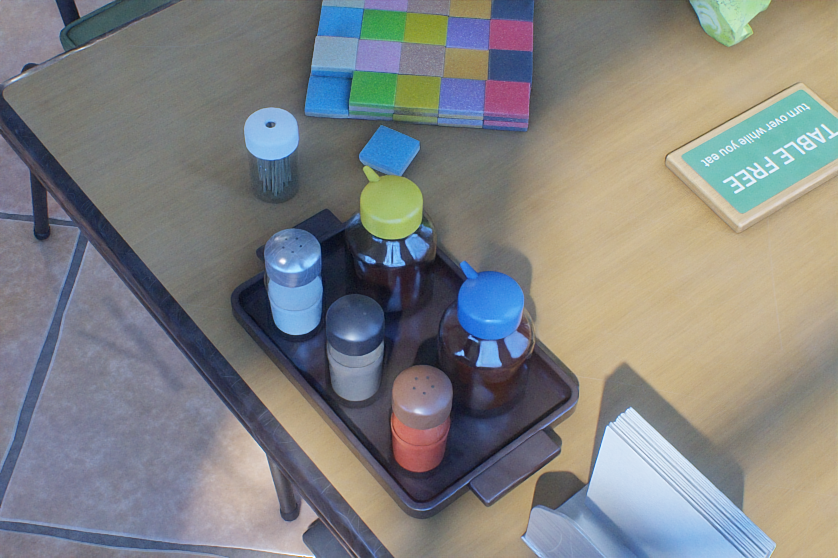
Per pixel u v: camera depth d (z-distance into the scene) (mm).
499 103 956
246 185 928
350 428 810
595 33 1029
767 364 854
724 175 932
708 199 924
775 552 777
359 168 940
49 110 963
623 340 861
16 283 1752
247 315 843
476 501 790
